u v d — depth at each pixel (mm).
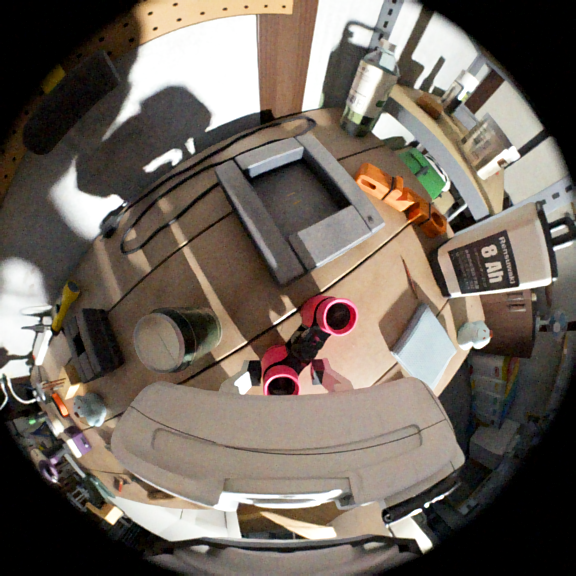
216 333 170
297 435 67
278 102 219
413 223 234
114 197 196
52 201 92
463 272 160
